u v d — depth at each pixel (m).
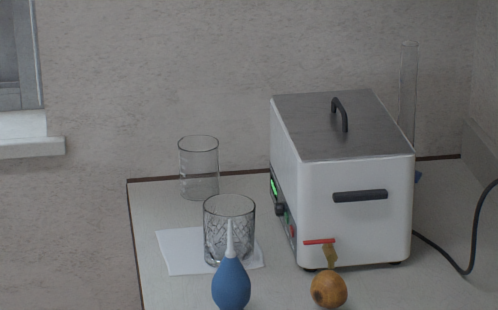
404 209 1.746
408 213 1.753
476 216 1.639
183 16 1.984
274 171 1.924
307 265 1.763
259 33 2.017
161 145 2.077
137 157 2.079
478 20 2.053
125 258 2.160
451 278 1.764
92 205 2.105
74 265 2.150
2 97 2.133
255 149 2.107
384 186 1.725
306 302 1.707
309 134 1.776
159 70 2.018
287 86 2.065
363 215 1.740
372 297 1.717
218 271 1.639
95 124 2.042
